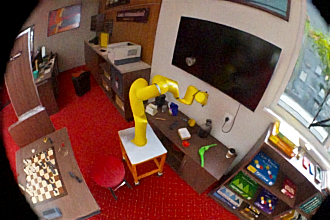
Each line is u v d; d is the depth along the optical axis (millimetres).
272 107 923
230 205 1141
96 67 2471
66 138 822
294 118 783
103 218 875
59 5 1615
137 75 1733
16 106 565
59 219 302
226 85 1057
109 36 2556
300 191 597
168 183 1434
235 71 954
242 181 1061
